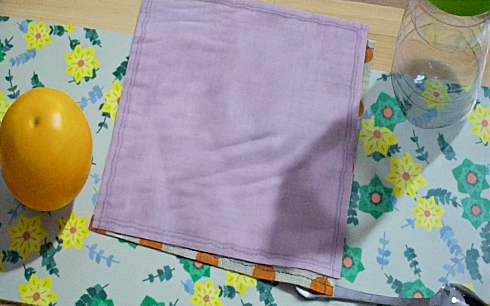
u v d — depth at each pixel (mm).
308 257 759
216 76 822
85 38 837
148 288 751
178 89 817
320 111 810
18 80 820
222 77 822
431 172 793
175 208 775
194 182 784
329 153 796
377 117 812
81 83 820
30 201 738
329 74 824
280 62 828
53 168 724
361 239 770
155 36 836
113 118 808
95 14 849
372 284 755
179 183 783
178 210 774
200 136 800
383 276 758
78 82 821
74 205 777
